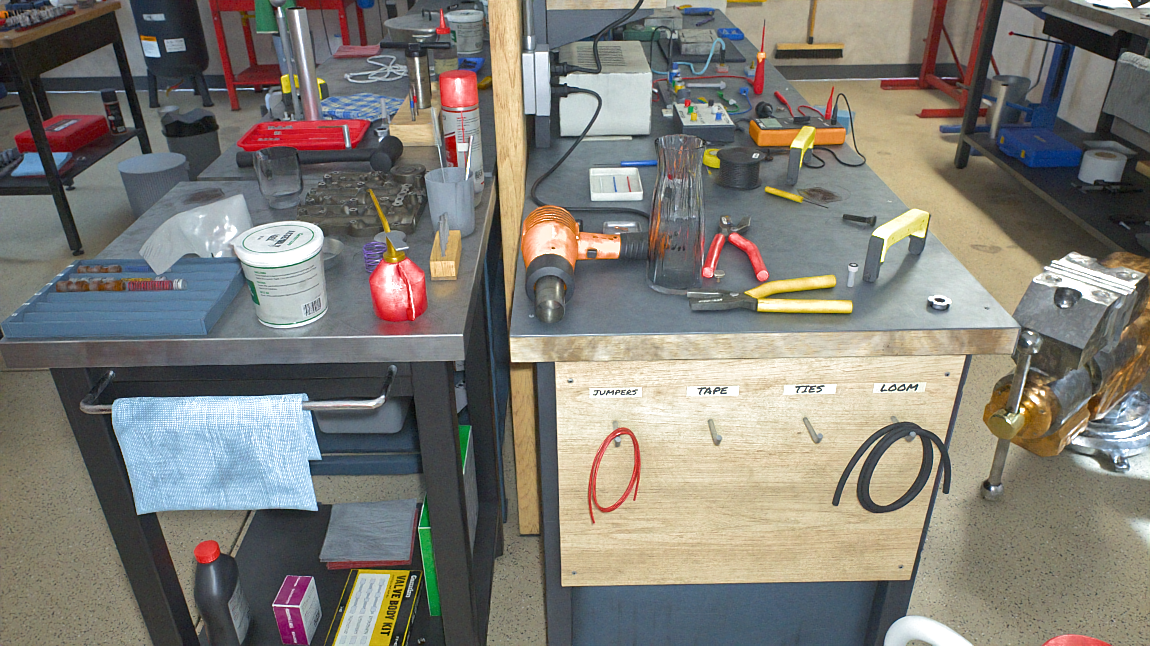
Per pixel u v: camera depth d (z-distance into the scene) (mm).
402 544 1725
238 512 2112
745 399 1141
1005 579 1889
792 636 1444
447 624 1375
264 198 1501
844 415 1156
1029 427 1999
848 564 1294
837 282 1186
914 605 1828
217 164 1666
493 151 1715
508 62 1480
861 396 1141
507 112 1524
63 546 2017
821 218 1388
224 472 1106
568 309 1128
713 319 1099
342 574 1686
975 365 2658
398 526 1762
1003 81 4867
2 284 3246
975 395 2515
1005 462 2243
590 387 1129
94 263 1234
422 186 1477
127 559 1296
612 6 1579
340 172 1554
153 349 1079
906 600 1354
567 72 1558
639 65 1771
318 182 1493
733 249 1287
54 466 2280
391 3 4815
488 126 1868
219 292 1153
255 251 1044
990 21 3890
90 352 1080
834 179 1548
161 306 1126
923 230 1233
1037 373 1979
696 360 1110
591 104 1749
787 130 1703
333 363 1139
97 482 1222
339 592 1646
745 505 1233
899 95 5477
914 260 1245
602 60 1814
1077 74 4482
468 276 1218
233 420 1061
